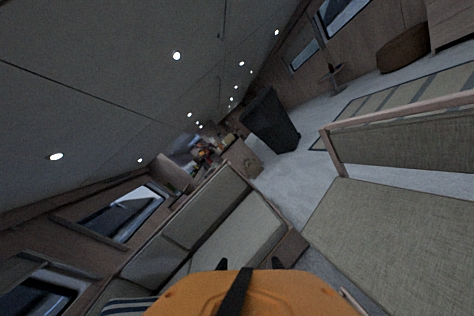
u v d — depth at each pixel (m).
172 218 1.062
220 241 0.933
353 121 0.391
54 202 1.036
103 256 1.081
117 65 0.654
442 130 0.266
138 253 0.998
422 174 0.685
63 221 1.033
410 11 1.398
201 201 1.050
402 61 1.449
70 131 0.734
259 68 3.489
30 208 0.909
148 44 0.692
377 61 1.635
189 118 2.229
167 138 2.160
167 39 0.755
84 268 0.921
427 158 0.316
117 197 1.548
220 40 1.100
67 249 0.955
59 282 0.848
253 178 2.160
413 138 0.310
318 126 1.923
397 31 1.555
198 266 0.899
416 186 0.667
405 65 1.468
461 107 0.779
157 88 1.016
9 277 0.703
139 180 2.083
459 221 0.288
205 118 3.205
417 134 0.300
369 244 0.364
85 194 1.262
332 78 2.256
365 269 0.335
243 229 0.841
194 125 2.898
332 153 0.546
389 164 0.397
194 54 1.039
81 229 1.082
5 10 0.333
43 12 0.378
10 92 0.448
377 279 0.310
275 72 3.486
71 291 0.871
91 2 0.433
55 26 0.414
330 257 0.404
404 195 0.388
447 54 1.166
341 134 0.453
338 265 0.378
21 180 0.733
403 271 0.293
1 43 0.364
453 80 0.941
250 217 0.883
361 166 0.965
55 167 0.848
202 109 2.405
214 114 3.703
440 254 0.276
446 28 1.118
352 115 1.510
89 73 0.587
